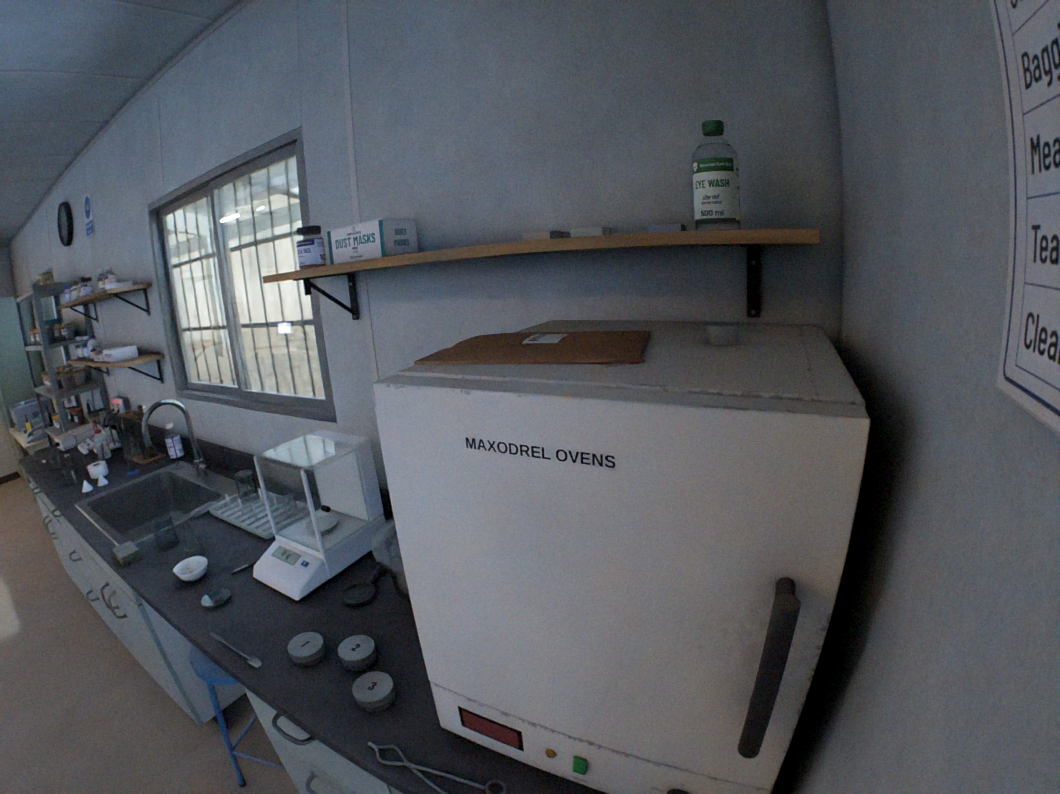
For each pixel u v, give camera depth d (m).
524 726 0.608
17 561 2.539
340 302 1.267
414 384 0.530
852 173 0.610
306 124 1.243
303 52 1.182
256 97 1.316
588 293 0.999
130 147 1.811
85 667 1.733
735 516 0.393
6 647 1.733
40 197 2.705
